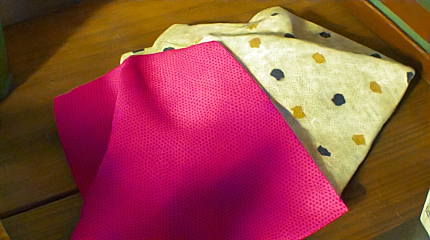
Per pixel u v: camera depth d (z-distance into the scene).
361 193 0.410
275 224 0.383
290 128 0.407
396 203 0.403
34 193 0.410
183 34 0.501
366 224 0.392
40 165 0.427
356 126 0.432
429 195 0.373
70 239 0.385
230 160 0.410
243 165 0.407
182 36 0.498
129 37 0.525
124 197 0.400
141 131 0.421
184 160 0.413
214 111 0.428
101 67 0.499
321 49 0.449
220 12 0.549
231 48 0.454
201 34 0.502
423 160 0.429
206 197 0.401
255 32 0.483
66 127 0.445
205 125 0.425
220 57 0.448
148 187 0.407
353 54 0.453
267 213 0.389
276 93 0.427
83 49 0.515
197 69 0.449
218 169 0.408
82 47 0.517
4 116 0.461
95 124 0.451
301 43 0.451
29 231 0.389
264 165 0.405
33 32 0.532
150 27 0.534
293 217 0.385
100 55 0.509
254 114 0.418
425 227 0.385
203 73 0.445
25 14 0.555
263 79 0.434
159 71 0.458
